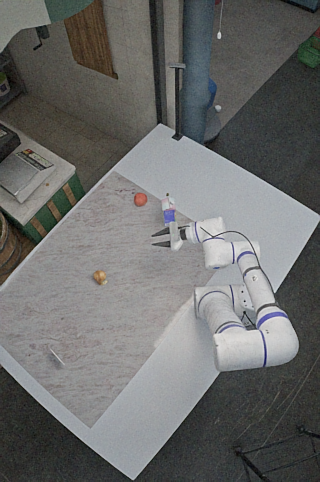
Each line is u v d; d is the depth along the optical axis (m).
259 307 1.157
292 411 2.219
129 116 2.782
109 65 2.279
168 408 1.633
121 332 1.800
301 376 2.324
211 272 1.935
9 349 1.753
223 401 2.269
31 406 2.245
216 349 0.979
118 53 2.182
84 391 1.667
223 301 1.429
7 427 2.168
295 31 4.120
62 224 2.074
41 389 1.667
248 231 2.040
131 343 1.775
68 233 2.048
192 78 1.956
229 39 3.974
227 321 1.150
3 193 1.948
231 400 2.271
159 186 2.178
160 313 1.842
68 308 1.855
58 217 2.174
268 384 2.310
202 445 2.140
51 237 2.038
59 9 0.391
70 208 2.254
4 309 1.850
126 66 2.257
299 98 3.495
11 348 1.756
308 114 3.389
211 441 2.150
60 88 3.073
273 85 3.579
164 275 1.931
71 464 2.072
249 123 3.319
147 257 1.977
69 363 1.728
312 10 4.365
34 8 0.359
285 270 1.934
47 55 2.704
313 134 3.267
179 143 2.325
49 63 2.800
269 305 1.138
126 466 1.504
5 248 1.969
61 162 2.031
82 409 1.627
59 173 1.996
